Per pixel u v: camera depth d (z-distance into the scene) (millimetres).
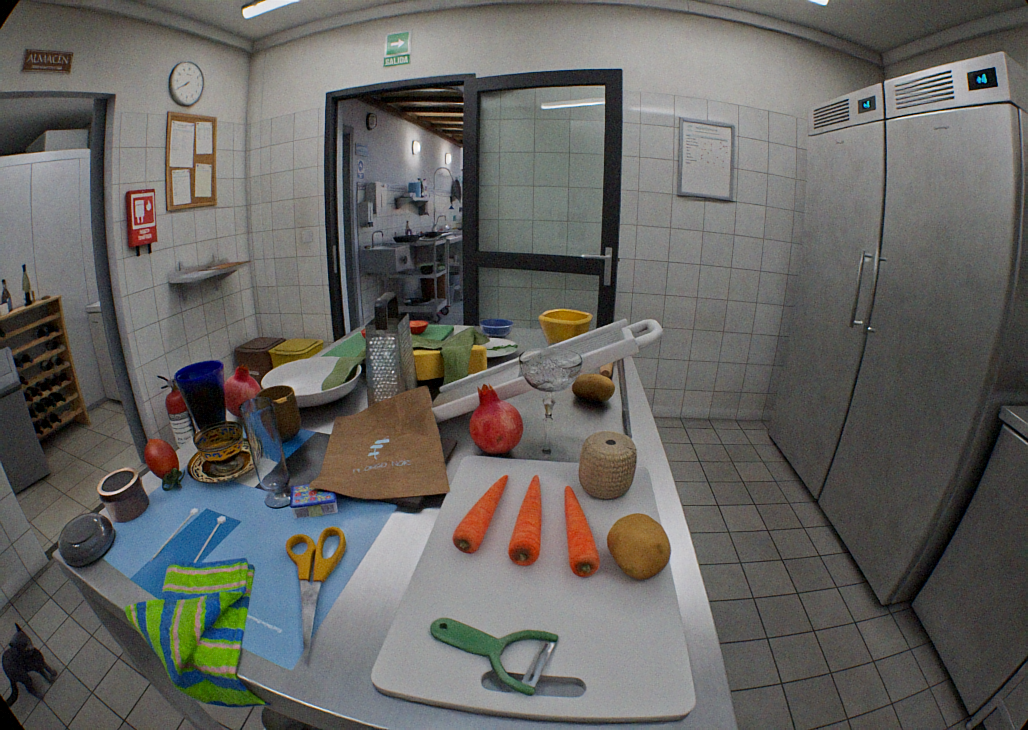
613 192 2145
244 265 2411
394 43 2173
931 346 1078
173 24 1419
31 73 689
